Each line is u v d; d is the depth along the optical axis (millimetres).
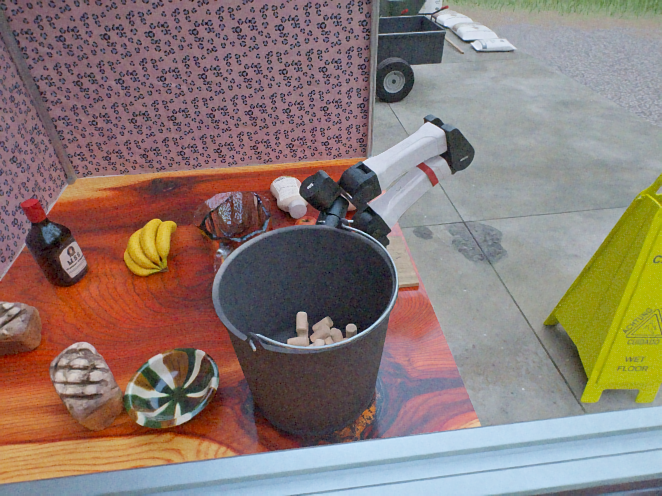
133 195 1410
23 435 776
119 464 731
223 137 1473
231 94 1388
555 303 2092
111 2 1193
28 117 1295
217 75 1345
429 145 933
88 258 1162
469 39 5761
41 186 1336
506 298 2126
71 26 1221
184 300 1030
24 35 1221
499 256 2373
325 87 1402
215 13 1238
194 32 1264
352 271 822
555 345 1898
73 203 1381
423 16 4477
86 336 951
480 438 123
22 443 764
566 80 4569
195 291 1053
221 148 1498
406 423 775
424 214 2706
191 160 1516
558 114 3874
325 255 829
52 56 1265
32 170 1296
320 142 1522
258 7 1240
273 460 120
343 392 680
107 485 116
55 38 1237
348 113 1469
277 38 1296
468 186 2953
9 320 874
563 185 2932
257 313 845
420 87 4513
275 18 1261
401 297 1020
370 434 761
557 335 1940
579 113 3879
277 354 594
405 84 4095
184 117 1419
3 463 737
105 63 1289
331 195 891
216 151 1505
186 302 1025
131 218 1306
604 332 1562
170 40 1272
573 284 1741
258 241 773
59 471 724
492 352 1877
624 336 1507
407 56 4089
